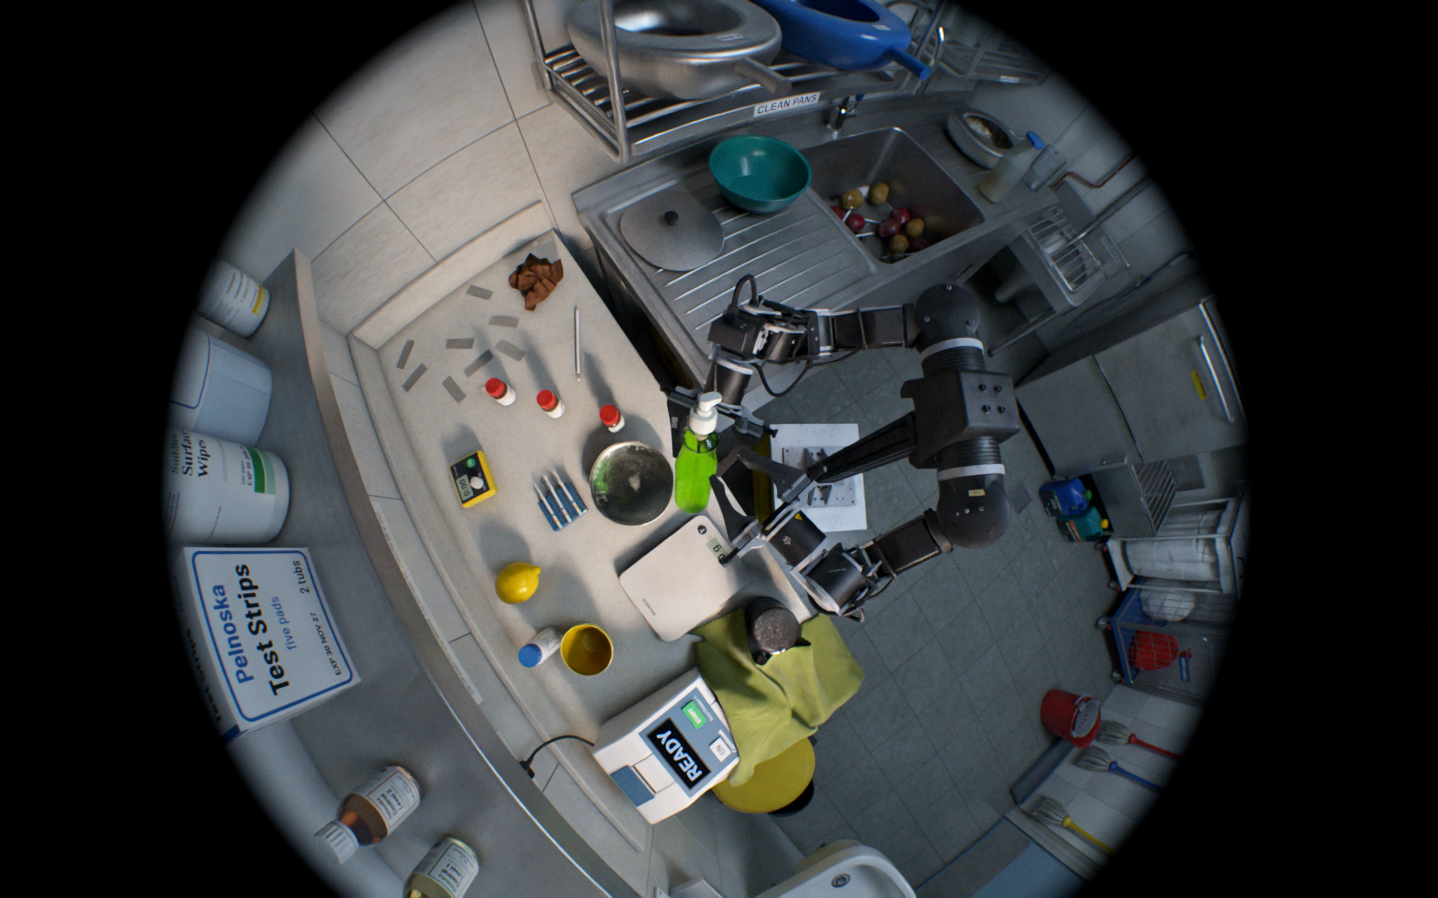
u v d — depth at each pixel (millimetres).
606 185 777
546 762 573
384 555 262
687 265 799
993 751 1593
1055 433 1586
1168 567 1272
